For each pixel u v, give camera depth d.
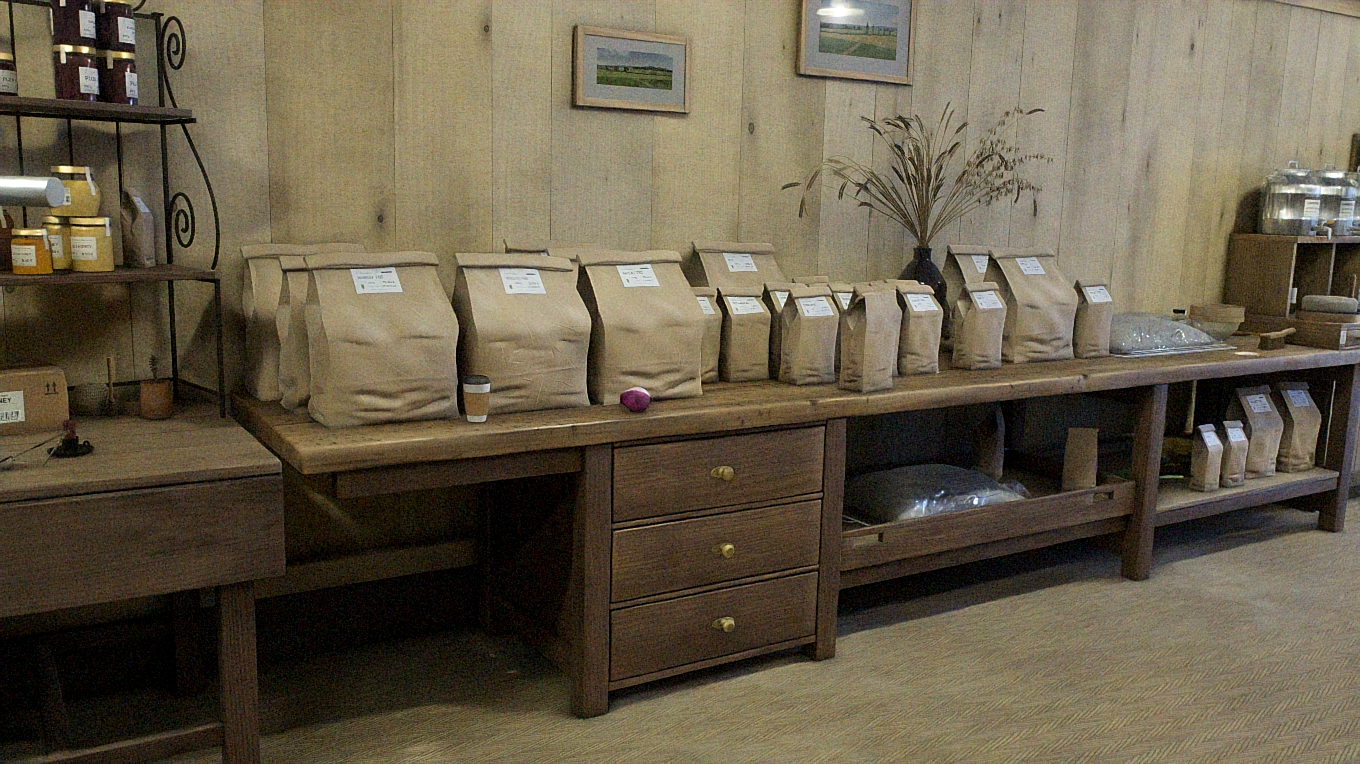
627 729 2.828
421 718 2.858
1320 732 2.910
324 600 3.218
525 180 3.379
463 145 3.261
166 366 2.930
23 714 2.824
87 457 2.297
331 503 3.217
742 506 3.040
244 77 2.923
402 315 2.660
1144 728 2.907
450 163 3.249
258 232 3.000
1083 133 4.647
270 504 2.287
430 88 3.184
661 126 3.596
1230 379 5.308
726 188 3.762
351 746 2.706
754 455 3.033
